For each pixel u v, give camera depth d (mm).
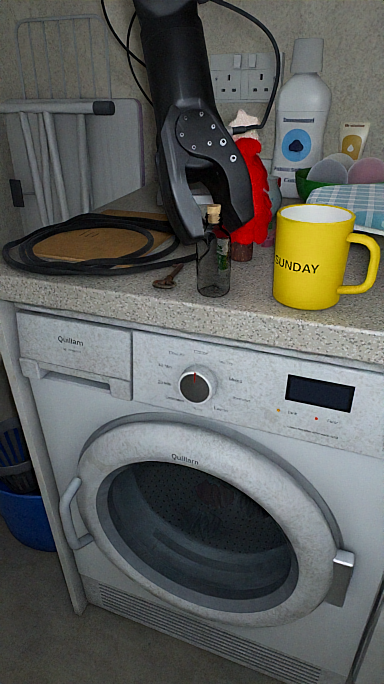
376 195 554
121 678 972
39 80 1087
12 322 688
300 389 554
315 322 463
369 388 524
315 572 650
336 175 743
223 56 891
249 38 889
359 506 615
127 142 1047
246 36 889
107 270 573
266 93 896
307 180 756
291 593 705
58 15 997
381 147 899
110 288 545
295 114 842
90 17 960
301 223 437
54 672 984
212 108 447
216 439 621
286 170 896
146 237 699
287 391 562
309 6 830
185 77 436
